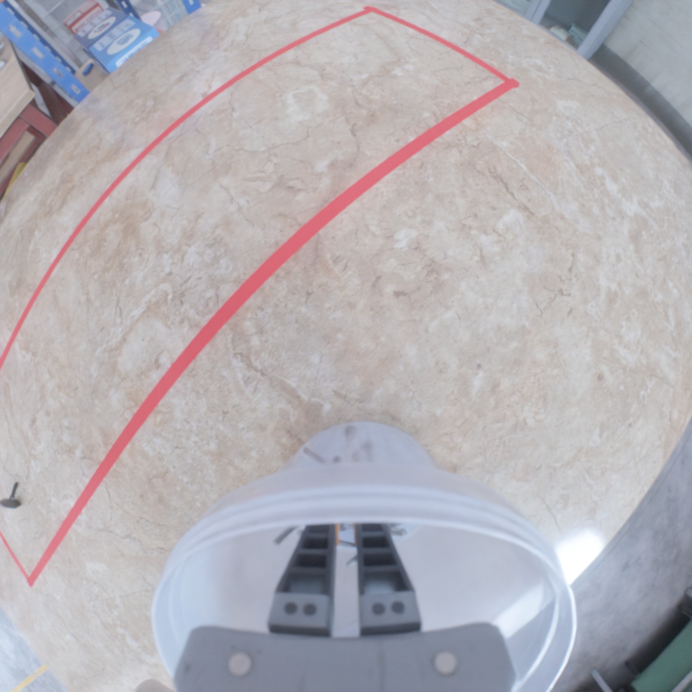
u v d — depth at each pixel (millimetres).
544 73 287
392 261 270
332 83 292
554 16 997
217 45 311
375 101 287
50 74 261
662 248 260
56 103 445
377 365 264
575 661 794
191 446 264
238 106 294
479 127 280
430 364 262
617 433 247
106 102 314
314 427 262
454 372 261
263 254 275
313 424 262
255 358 268
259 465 260
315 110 288
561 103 281
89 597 251
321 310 269
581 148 275
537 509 246
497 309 263
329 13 309
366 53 296
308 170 281
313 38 303
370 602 65
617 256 262
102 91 319
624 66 943
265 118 290
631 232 264
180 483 261
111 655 240
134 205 289
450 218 272
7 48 285
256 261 275
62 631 245
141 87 311
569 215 268
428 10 304
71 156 307
